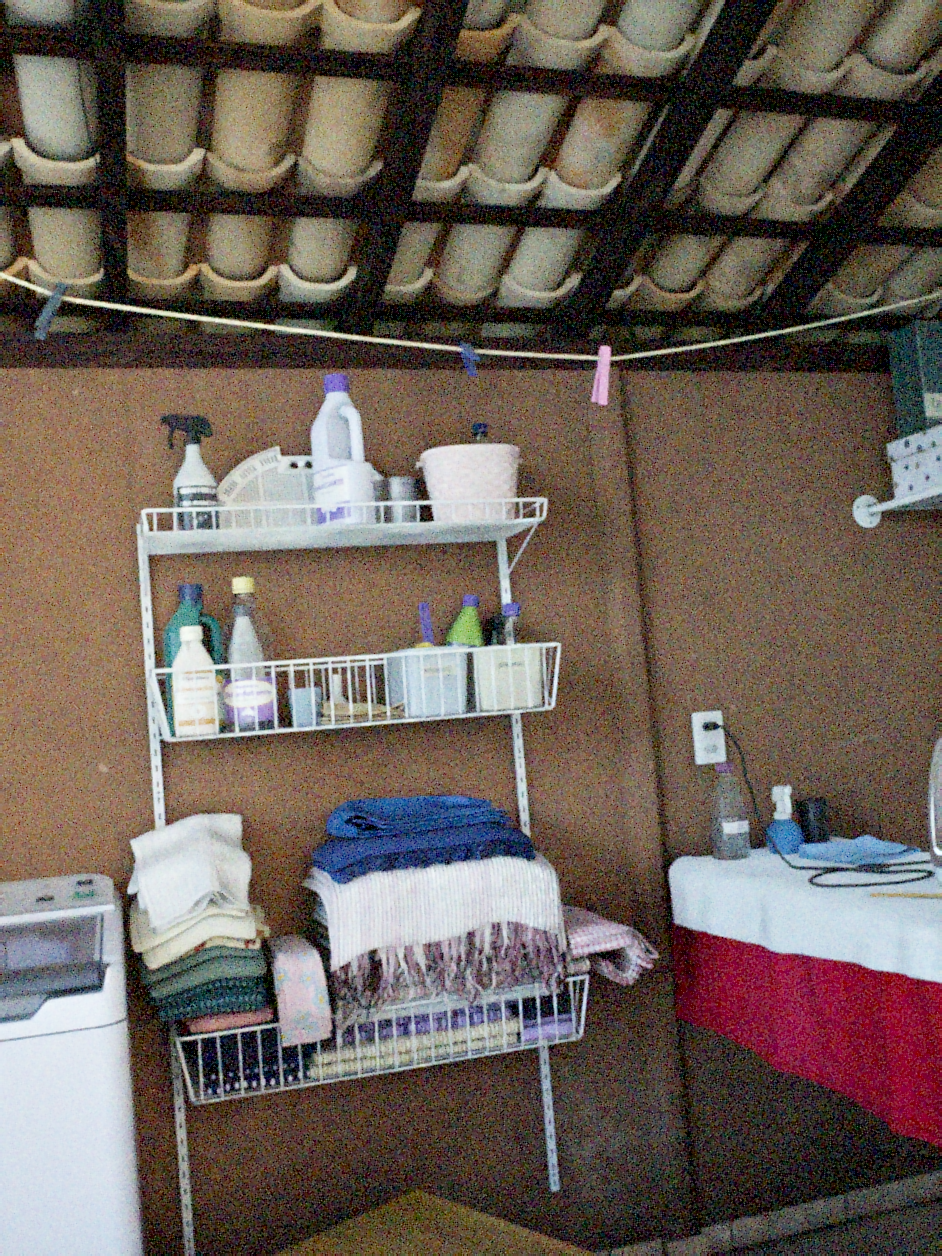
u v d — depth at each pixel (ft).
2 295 8.087
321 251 8.290
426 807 7.984
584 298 8.850
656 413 9.063
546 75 6.987
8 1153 5.346
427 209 7.914
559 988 7.295
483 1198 8.140
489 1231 5.880
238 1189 7.677
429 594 8.411
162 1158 7.558
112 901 6.960
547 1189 8.278
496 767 8.442
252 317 8.697
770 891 7.186
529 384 8.777
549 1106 8.293
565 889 8.512
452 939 7.088
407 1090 8.055
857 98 7.626
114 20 5.819
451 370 8.608
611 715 8.734
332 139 7.320
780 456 9.349
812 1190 8.873
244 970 6.838
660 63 7.079
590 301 8.747
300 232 8.158
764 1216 8.709
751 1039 7.558
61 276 8.086
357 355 8.623
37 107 6.732
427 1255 5.672
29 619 7.615
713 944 7.913
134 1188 5.549
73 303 8.210
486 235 8.374
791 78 7.413
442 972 7.050
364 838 7.371
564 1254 5.569
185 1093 7.635
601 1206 8.381
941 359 9.208
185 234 7.996
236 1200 7.667
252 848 7.898
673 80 7.235
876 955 6.144
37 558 7.662
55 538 7.706
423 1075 8.096
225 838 7.468
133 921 7.004
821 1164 8.913
